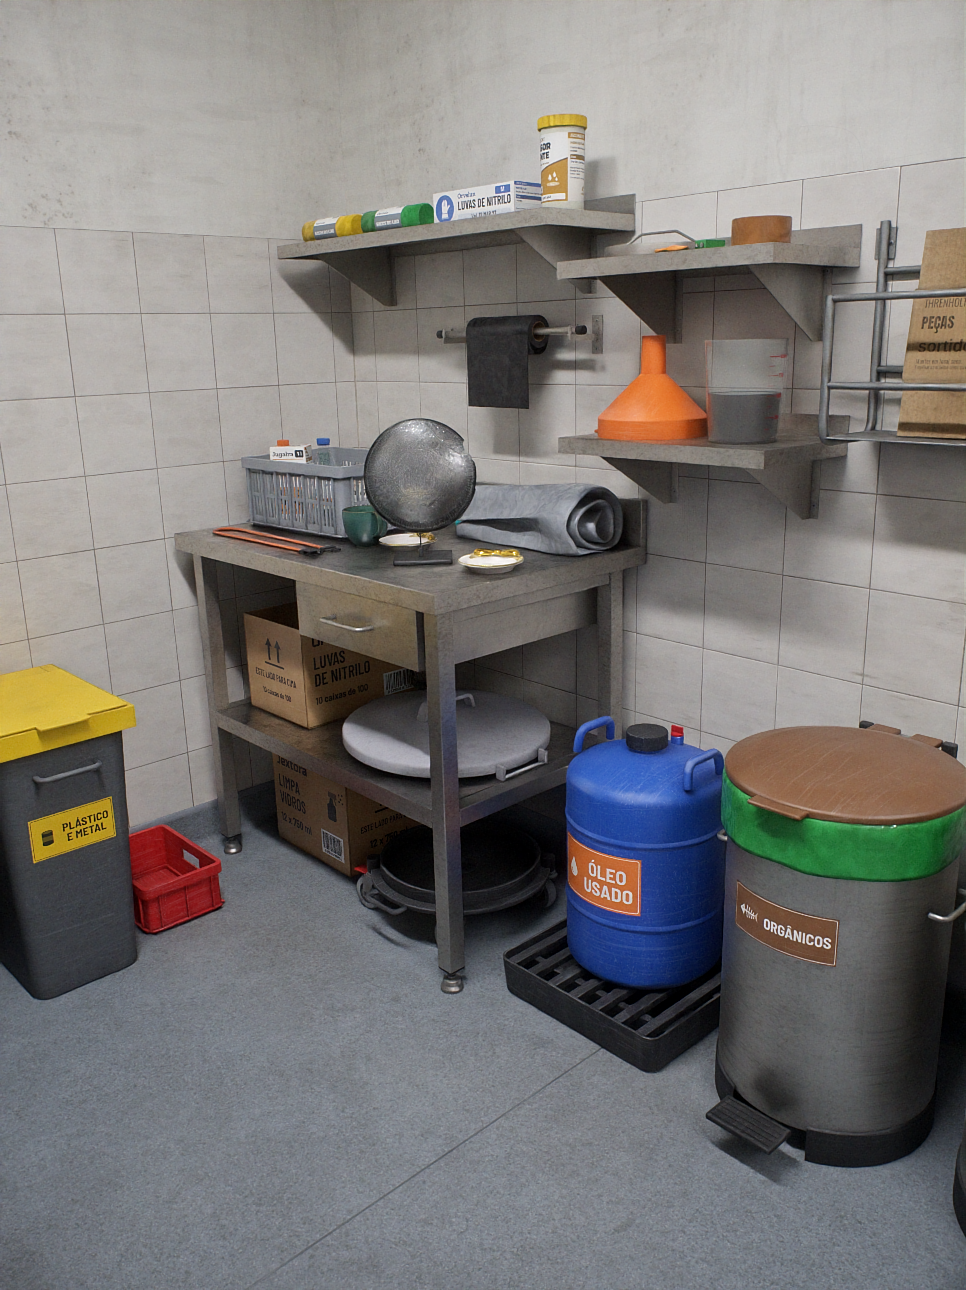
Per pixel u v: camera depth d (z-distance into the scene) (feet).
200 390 8.611
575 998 6.628
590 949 6.751
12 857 6.827
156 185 8.060
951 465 5.855
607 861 6.487
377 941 7.801
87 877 7.174
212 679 8.749
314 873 8.827
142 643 8.670
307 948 7.733
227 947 7.771
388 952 7.657
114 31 7.647
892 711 6.413
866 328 6.049
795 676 6.861
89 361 7.962
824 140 6.003
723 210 6.560
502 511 7.721
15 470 7.742
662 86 6.693
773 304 6.442
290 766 9.086
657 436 6.412
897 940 5.228
